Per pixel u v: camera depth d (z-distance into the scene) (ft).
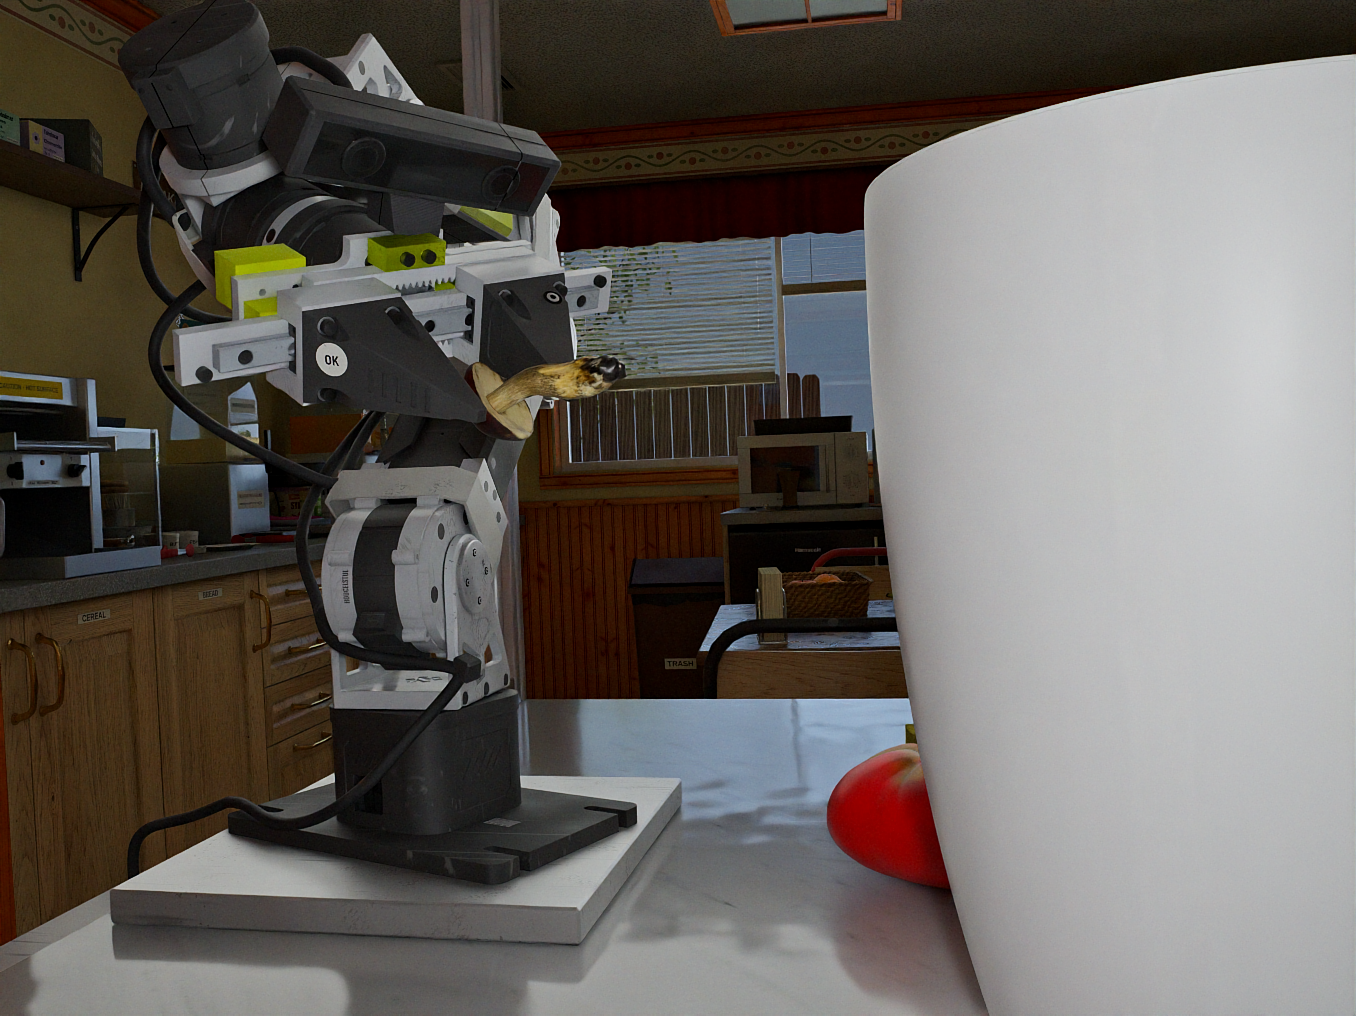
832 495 14.604
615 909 2.054
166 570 8.265
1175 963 1.091
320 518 12.178
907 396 1.254
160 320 2.330
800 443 14.647
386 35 12.603
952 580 1.210
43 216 10.250
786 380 16.438
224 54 1.656
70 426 8.384
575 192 16.331
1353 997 1.034
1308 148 0.963
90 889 7.548
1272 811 1.022
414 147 1.625
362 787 2.175
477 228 2.509
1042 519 1.103
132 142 11.545
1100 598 1.072
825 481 14.613
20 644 6.908
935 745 1.305
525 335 1.640
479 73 3.941
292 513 13.506
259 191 1.870
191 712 8.748
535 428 16.713
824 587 8.526
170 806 8.435
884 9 11.540
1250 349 0.986
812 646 7.292
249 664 9.575
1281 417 0.981
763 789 2.792
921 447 1.235
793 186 15.869
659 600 15.412
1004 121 1.106
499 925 1.920
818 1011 1.635
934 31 13.110
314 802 2.459
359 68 1.926
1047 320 1.081
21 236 9.971
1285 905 1.033
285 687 10.143
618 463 16.820
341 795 2.303
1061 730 1.120
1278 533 0.990
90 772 7.597
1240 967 1.061
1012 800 1.184
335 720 2.299
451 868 2.062
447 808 2.217
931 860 1.991
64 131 9.609
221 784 9.108
